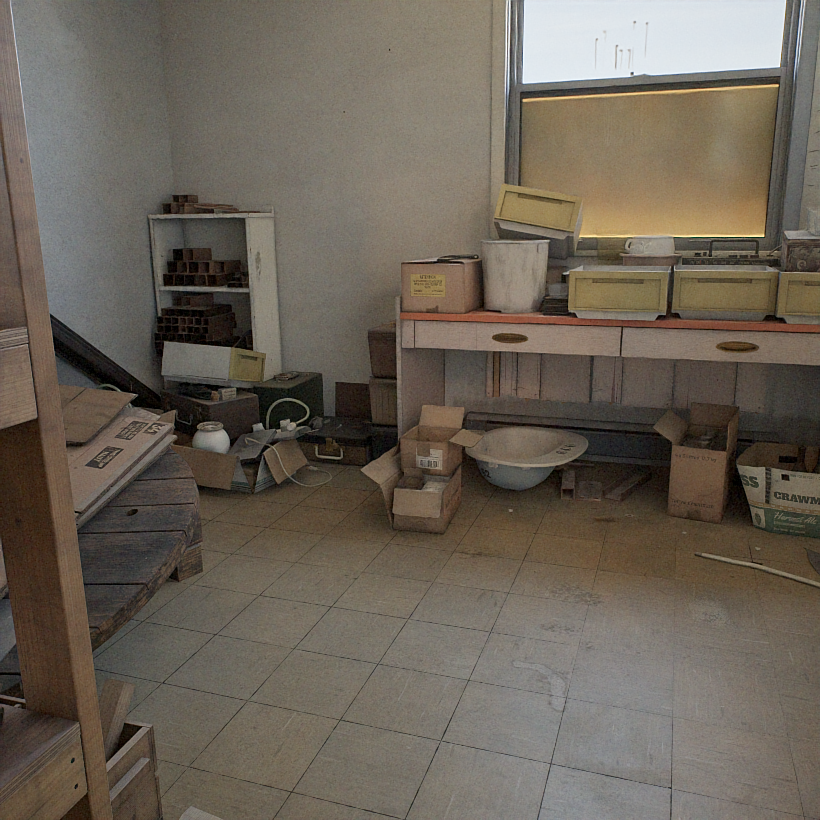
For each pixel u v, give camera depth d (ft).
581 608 7.063
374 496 9.955
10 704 4.724
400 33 10.763
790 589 7.376
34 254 2.899
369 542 8.548
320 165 11.581
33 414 2.946
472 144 10.805
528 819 4.602
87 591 5.789
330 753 5.188
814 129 9.468
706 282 8.590
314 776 4.976
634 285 8.572
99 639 5.419
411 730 5.412
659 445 10.744
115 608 5.547
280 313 12.372
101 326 11.080
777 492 8.516
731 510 9.353
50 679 3.294
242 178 12.033
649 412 10.895
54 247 10.148
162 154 12.113
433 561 8.060
